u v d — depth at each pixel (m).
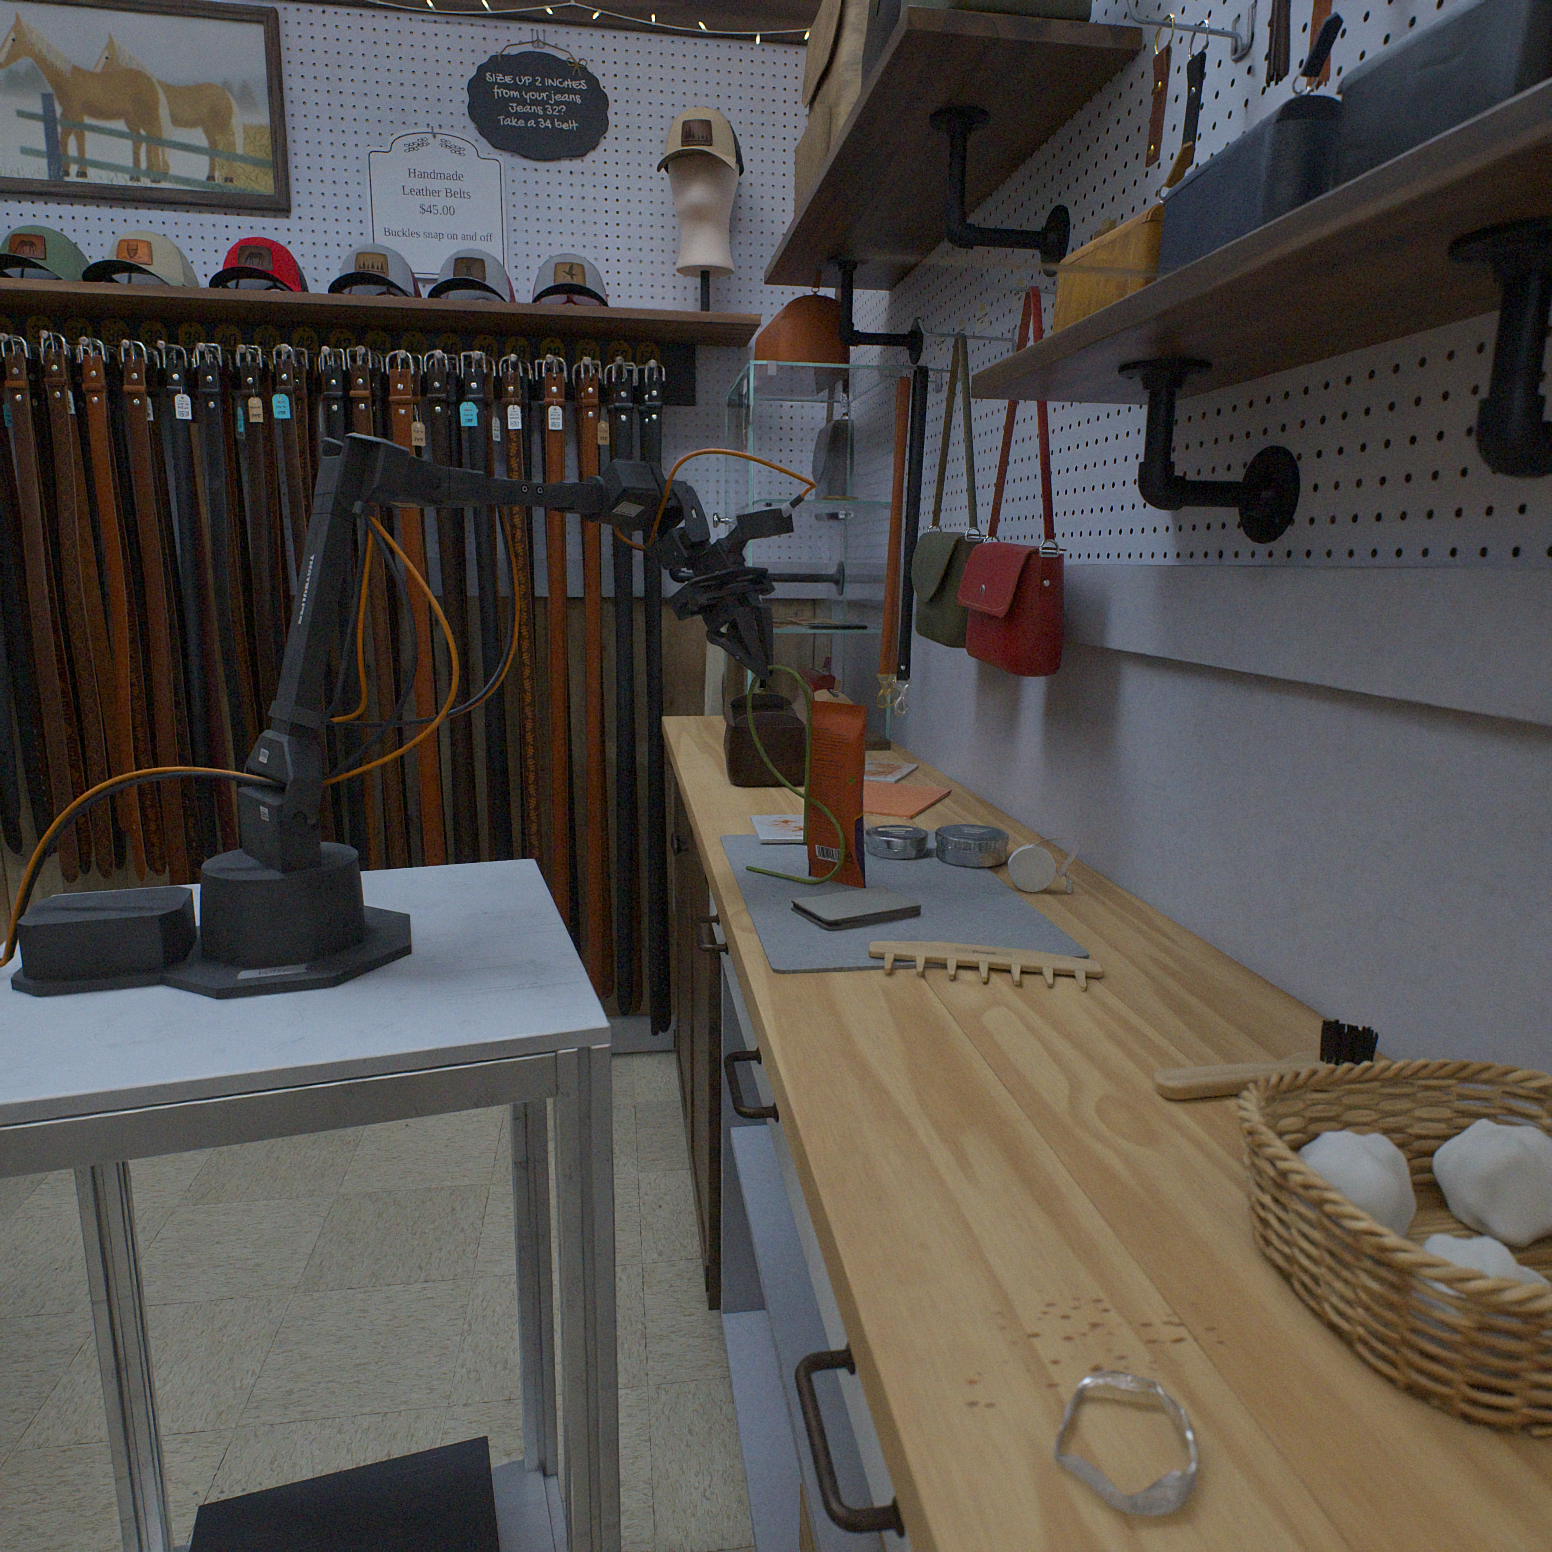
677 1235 2.078
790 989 0.887
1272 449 0.892
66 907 0.883
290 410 2.260
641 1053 2.844
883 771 1.789
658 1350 1.775
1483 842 0.690
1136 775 1.146
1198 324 0.716
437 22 2.317
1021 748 1.468
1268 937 0.919
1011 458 1.484
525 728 2.482
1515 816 0.665
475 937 0.982
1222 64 0.963
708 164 2.252
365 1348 1.771
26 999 0.833
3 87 2.214
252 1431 1.600
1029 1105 0.702
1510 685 0.644
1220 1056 0.775
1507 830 0.671
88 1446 1.570
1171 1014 0.847
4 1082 0.702
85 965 0.858
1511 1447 0.432
